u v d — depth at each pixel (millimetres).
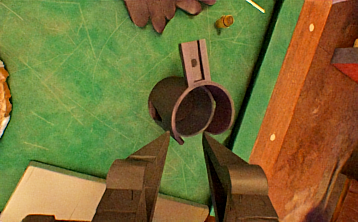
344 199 2019
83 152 292
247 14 378
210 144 145
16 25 234
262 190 97
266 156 415
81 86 275
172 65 329
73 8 255
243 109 389
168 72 328
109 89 292
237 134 373
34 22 240
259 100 379
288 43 384
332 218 2050
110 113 299
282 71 390
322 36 1691
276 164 1730
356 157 2398
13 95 244
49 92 260
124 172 100
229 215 99
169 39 319
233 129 415
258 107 381
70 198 282
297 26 386
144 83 314
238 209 89
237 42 379
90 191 292
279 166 1754
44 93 258
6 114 237
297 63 405
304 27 395
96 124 293
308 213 2130
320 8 406
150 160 120
